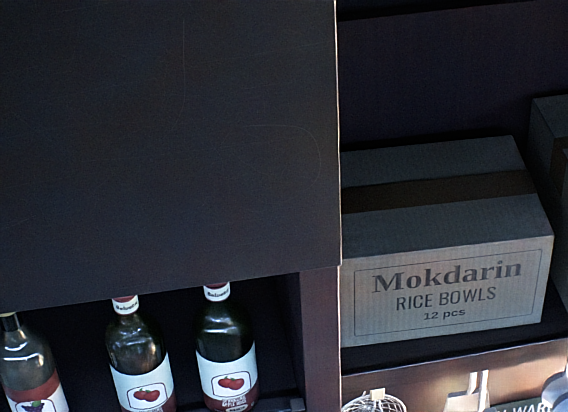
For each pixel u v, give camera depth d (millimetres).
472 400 1783
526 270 1302
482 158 1381
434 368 1327
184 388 1289
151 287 1002
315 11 835
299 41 851
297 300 1108
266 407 1261
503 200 1318
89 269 975
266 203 957
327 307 1086
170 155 905
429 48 1356
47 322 1381
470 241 1265
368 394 1798
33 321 1383
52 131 869
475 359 1330
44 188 906
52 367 1171
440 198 1324
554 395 1820
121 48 828
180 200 939
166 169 914
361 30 1322
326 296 1076
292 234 987
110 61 835
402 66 1368
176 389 1288
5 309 991
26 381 1147
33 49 815
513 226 1281
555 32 1369
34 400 1170
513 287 1319
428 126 1440
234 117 890
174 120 882
